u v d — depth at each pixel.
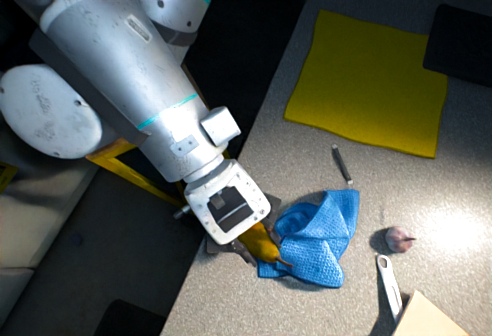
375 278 0.531
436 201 0.578
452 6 0.717
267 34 1.875
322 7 0.750
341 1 0.757
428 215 0.569
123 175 0.757
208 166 0.306
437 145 0.610
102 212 1.491
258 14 1.930
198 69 1.787
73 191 1.419
